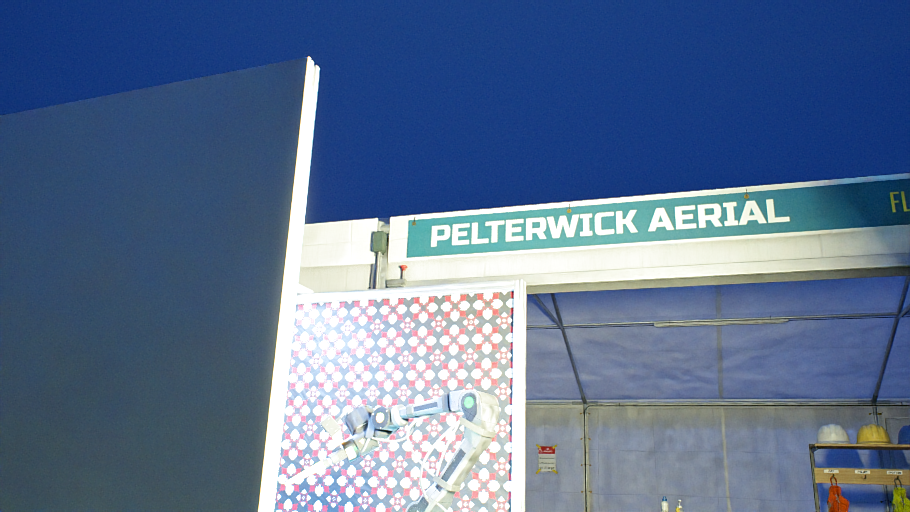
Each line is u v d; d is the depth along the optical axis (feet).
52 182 4.378
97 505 3.581
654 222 9.360
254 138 3.930
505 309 7.891
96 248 4.093
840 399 25.951
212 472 3.413
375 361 8.243
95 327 3.924
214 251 3.796
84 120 4.442
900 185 8.588
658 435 27.328
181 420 3.558
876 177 8.721
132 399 3.698
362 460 7.946
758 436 26.303
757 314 22.931
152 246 3.954
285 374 3.541
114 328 3.876
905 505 15.709
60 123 4.510
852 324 22.630
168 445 3.542
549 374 27.540
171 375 3.658
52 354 3.973
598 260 9.580
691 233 9.173
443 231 10.247
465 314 8.034
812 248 8.811
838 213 8.707
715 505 26.054
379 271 10.460
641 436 27.496
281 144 3.853
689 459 26.759
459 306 8.087
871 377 24.676
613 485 27.286
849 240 8.712
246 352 3.544
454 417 7.732
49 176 4.402
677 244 9.322
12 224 4.390
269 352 3.499
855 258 8.610
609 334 24.948
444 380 7.892
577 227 9.658
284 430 8.383
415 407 5.903
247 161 3.899
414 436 7.823
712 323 23.125
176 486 3.458
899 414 25.140
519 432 7.350
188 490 3.429
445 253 10.136
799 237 8.894
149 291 3.868
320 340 8.568
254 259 3.692
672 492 26.612
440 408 5.763
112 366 3.805
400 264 10.457
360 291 8.464
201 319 3.696
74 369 3.888
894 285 21.005
